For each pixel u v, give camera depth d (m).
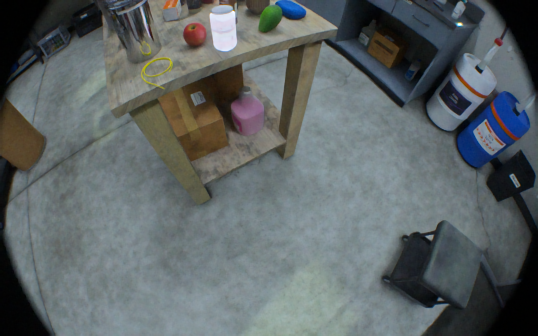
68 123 1.536
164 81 0.511
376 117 1.676
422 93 1.725
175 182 1.343
